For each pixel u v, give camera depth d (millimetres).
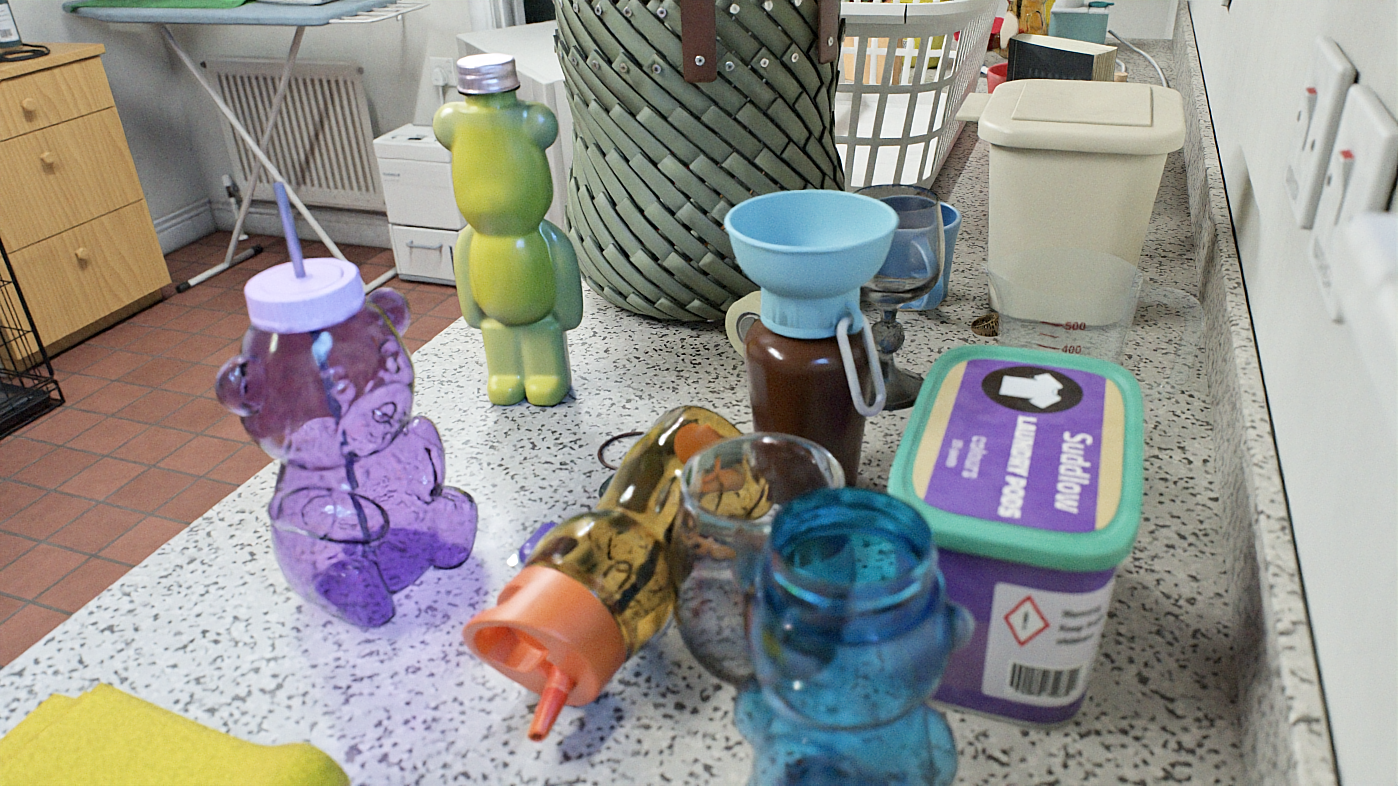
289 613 579
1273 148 717
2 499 2321
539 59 2584
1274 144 715
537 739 477
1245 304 712
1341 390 453
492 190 688
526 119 678
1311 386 509
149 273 3169
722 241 816
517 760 481
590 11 766
